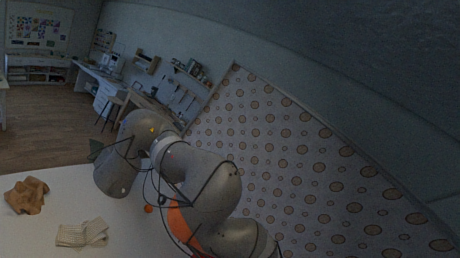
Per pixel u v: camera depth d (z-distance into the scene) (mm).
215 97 519
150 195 840
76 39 2969
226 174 180
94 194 792
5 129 2388
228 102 452
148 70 2005
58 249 628
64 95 3438
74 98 3414
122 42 2297
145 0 1188
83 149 2376
